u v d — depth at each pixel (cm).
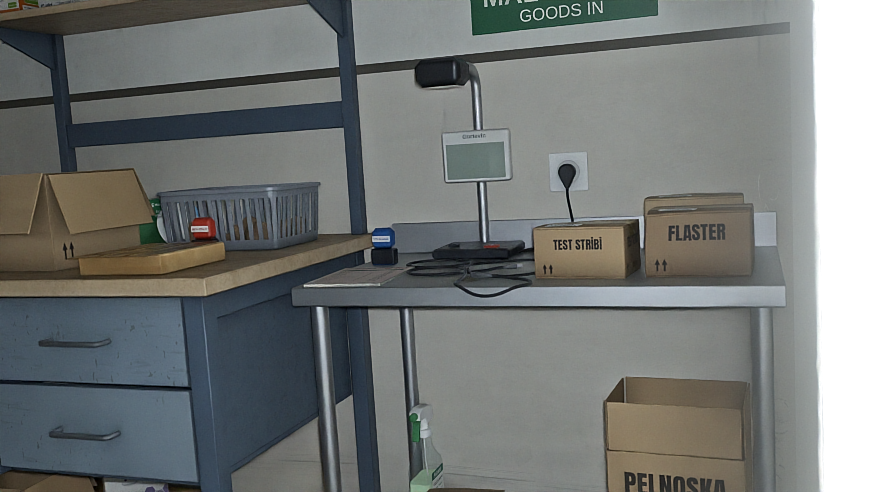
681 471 152.7
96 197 171.1
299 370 183.3
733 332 182.0
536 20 186.5
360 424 207.2
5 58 236.8
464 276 155.7
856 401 10.6
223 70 214.8
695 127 179.4
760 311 134.0
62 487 203.3
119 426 154.3
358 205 201.8
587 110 186.3
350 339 205.2
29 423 161.3
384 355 209.8
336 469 163.7
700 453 151.0
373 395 208.8
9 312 159.5
